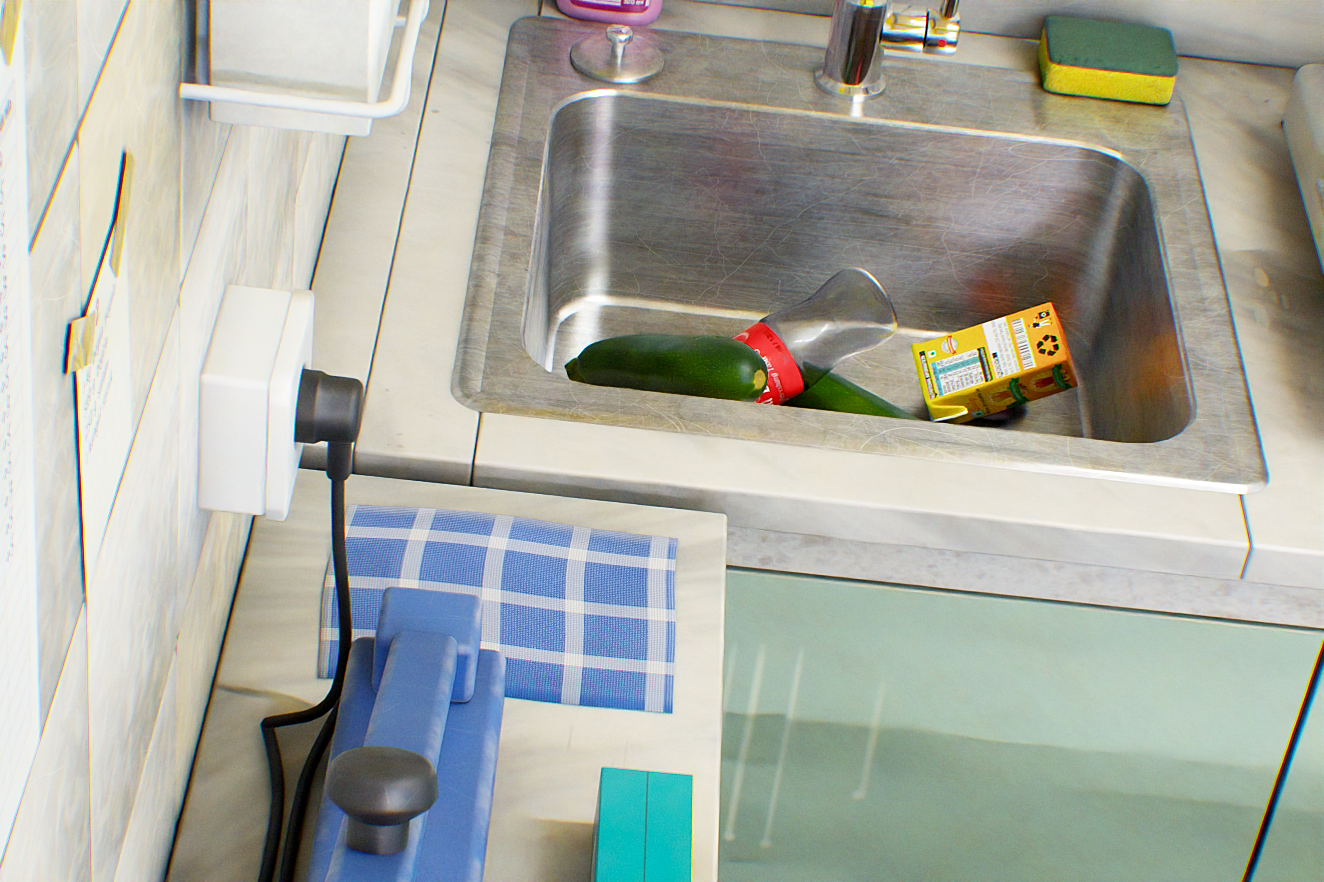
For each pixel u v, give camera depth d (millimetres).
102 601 1074
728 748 1808
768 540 1703
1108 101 2075
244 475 1319
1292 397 1794
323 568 1558
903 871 1869
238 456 1313
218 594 1461
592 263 2084
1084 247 2059
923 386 1991
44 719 973
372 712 1253
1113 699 1770
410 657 1320
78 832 1078
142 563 1170
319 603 1534
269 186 1487
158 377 1157
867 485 1672
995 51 2123
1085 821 1835
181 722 1364
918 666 1759
